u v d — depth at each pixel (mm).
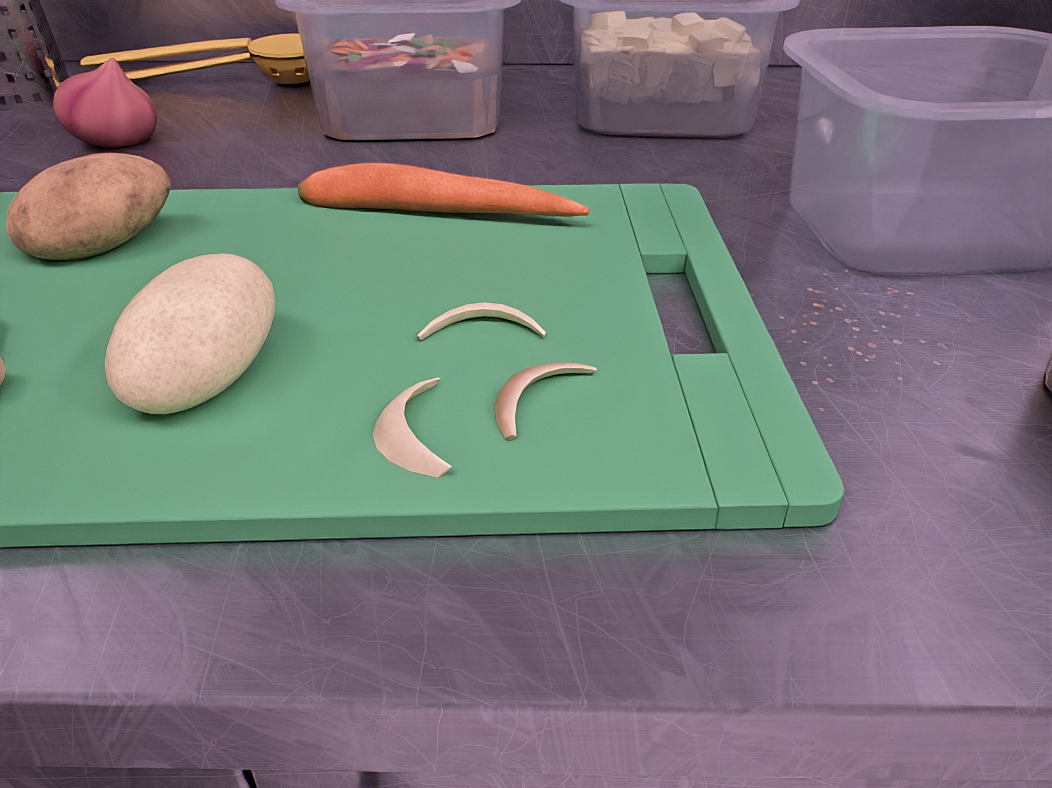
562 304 421
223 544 307
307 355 383
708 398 358
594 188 539
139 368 321
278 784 337
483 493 310
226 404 353
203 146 635
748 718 256
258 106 712
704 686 259
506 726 260
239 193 531
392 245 473
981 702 255
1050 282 467
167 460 324
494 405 353
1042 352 411
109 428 340
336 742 267
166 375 322
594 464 323
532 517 305
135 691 257
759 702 255
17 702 256
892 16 785
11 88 694
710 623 279
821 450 330
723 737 262
